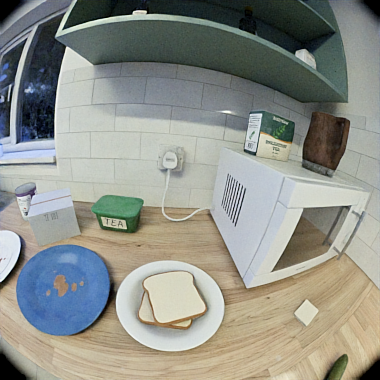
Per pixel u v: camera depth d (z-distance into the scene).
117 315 0.200
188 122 0.508
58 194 0.378
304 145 0.366
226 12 0.328
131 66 0.397
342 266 0.320
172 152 0.488
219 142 0.552
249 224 0.314
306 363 0.089
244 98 0.498
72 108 0.408
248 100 0.503
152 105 0.466
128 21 0.169
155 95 0.454
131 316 0.195
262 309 0.241
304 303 0.229
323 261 0.339
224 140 0.551
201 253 0.403
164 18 0.178
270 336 0.176
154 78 0.429
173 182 0.584
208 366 0.131
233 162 0.414
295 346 0.138
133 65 0.396
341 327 0.128
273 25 0.351
